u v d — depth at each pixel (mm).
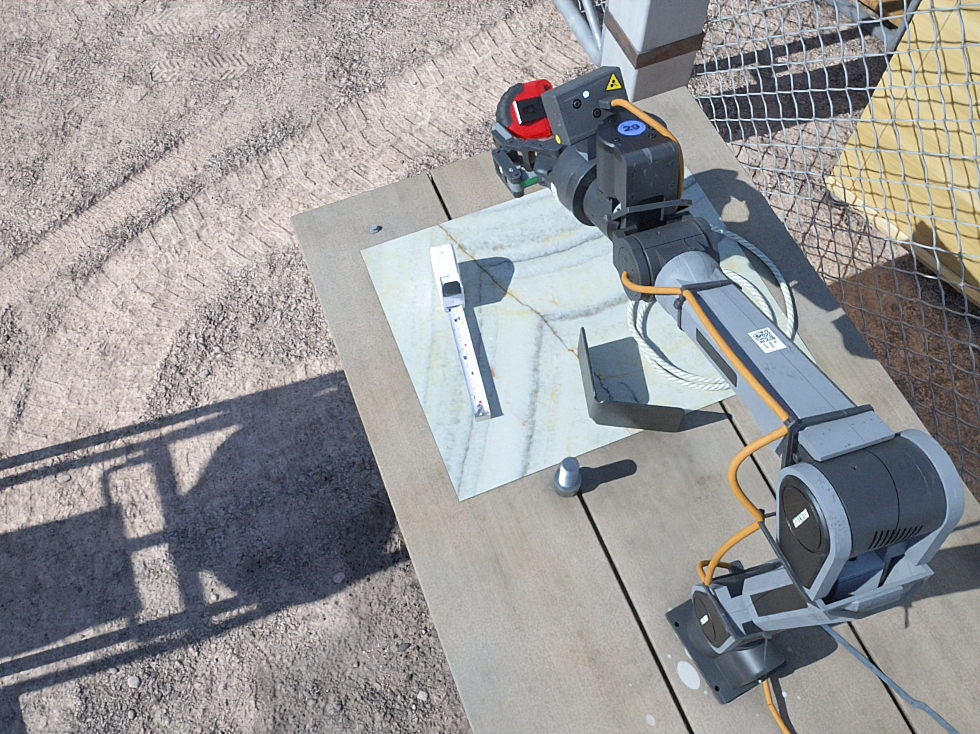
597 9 2280
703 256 649
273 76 2204
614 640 850
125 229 1986
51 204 2029
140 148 2103
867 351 992
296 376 1788
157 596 1582
